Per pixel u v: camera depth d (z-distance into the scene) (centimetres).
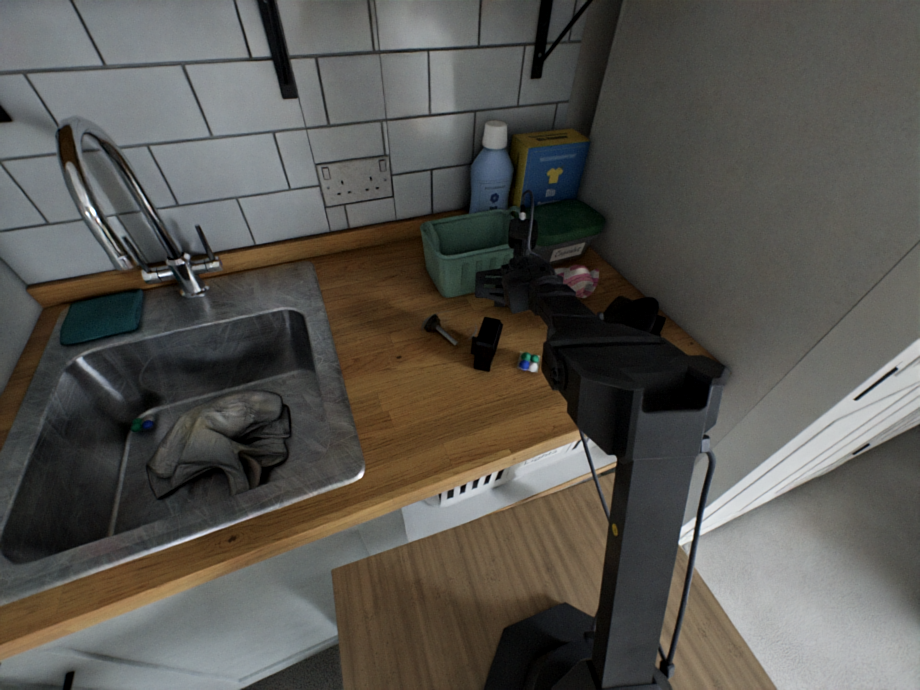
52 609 42.5
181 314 74.6
